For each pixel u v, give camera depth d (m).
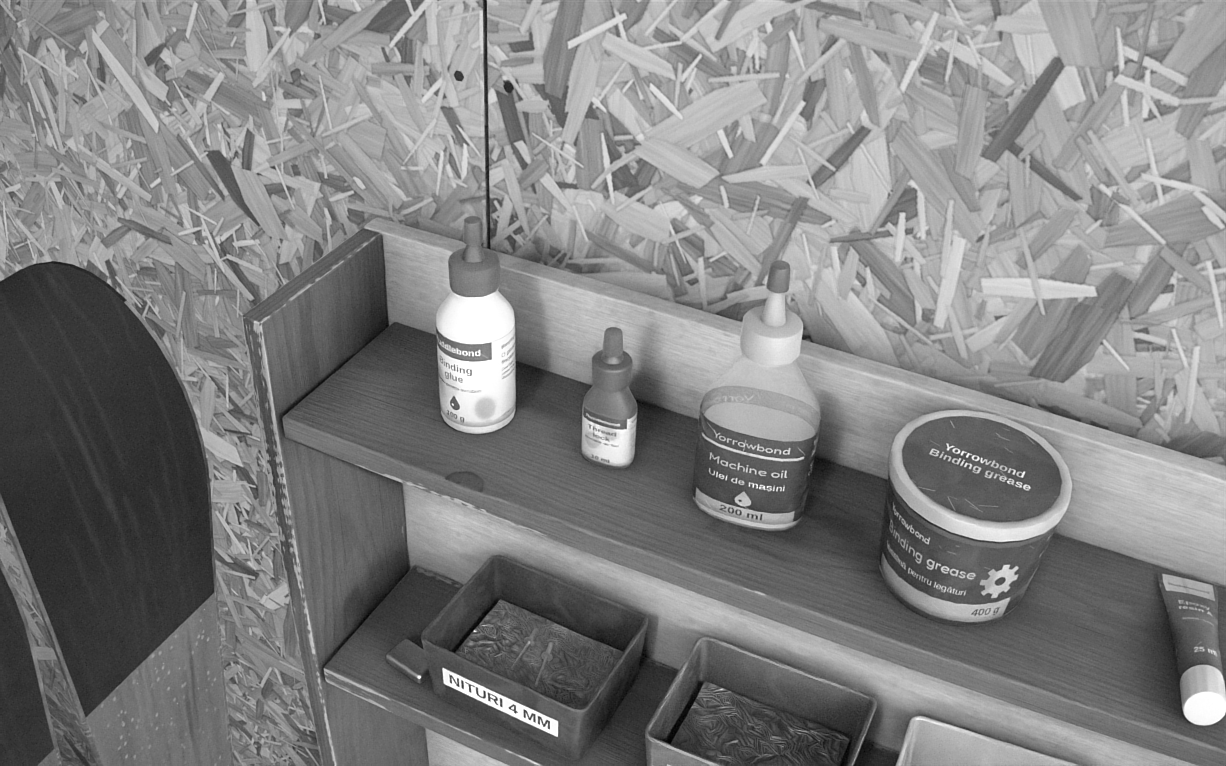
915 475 0.559
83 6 0.815
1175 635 0.561
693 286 0.708
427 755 1.040
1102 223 0.577
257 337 0.663
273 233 0.844
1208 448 0.610
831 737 0.754
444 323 0.651
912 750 0.740
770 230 0.666
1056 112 0.560
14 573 1.344
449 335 0.650
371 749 0.932
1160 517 0.603
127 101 0.844
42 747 0.559
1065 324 0.614
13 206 0.974
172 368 0.580
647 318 0.688
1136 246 0.575
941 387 0.633
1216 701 0.512
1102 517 0.619
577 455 0.674
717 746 0.746
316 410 0.697
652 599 0.807
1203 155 0.537
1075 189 0.575
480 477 0.655
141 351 0.563
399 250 0.747
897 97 0.593
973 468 0.565
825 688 0.752
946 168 0.601
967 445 0.580
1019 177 0.585
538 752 0.766
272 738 1.246
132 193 0.893
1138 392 0.613
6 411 0.498
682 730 0.755
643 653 0.840
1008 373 0.644
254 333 0.662
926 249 0.629
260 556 1.067
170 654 0.645
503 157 0.721
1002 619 0.581
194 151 0.838
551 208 0.725
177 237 0.894
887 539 0.586
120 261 0.942
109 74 0.838
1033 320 0.621
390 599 0.872
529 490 0.648
